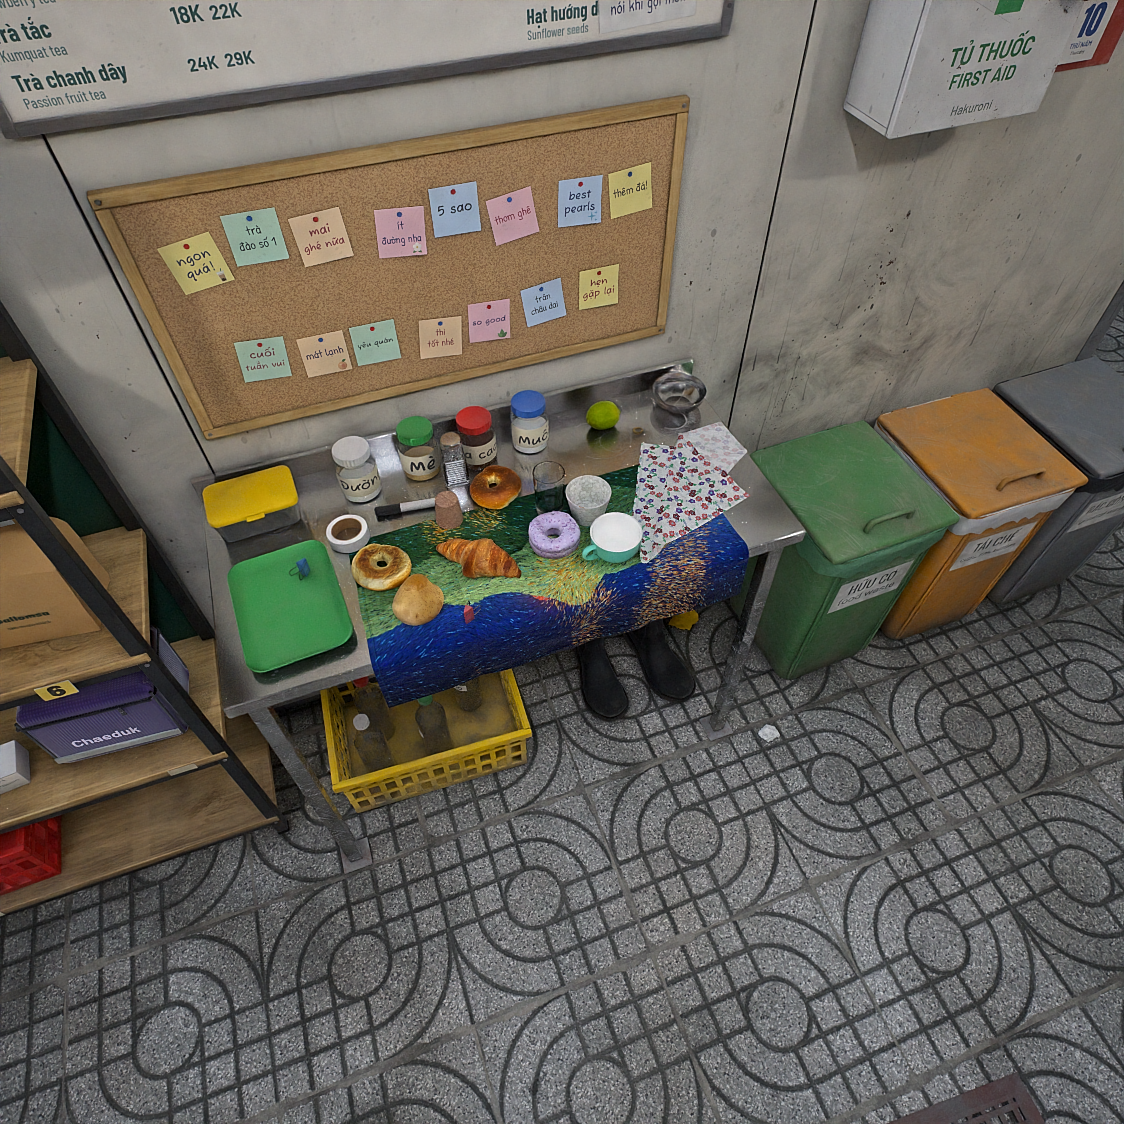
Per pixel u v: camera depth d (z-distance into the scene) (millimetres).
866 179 1454
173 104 975
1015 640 2180
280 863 1806
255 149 1058
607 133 1203
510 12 1036
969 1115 1488
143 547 1377
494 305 1356
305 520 1409
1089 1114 1494
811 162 1385
